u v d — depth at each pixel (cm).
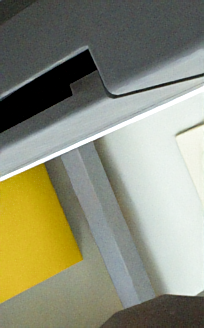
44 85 23.8
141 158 83.6
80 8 21.6
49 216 83.3
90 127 28.0
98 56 21.7
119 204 86.9
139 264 83.1
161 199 83.4
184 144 79.5
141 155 83.5
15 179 81.7
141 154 83.5
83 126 26.7
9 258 78.5
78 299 94.2
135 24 20.6
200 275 82.7
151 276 86.7
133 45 20.8
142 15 20.4
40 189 83.5
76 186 83.0
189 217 81.8
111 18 21.0
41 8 22.6
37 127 24.3
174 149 80.9
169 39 20.0
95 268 91.3
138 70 21.0
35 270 80.2
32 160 34.7
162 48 20.3
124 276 82.1
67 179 90.5
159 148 82.0
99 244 83.0
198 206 80.8
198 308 5.3
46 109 23.9
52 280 96.0
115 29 21.1
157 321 5.2
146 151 83.0
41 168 84.4
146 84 22.1
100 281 91.3
